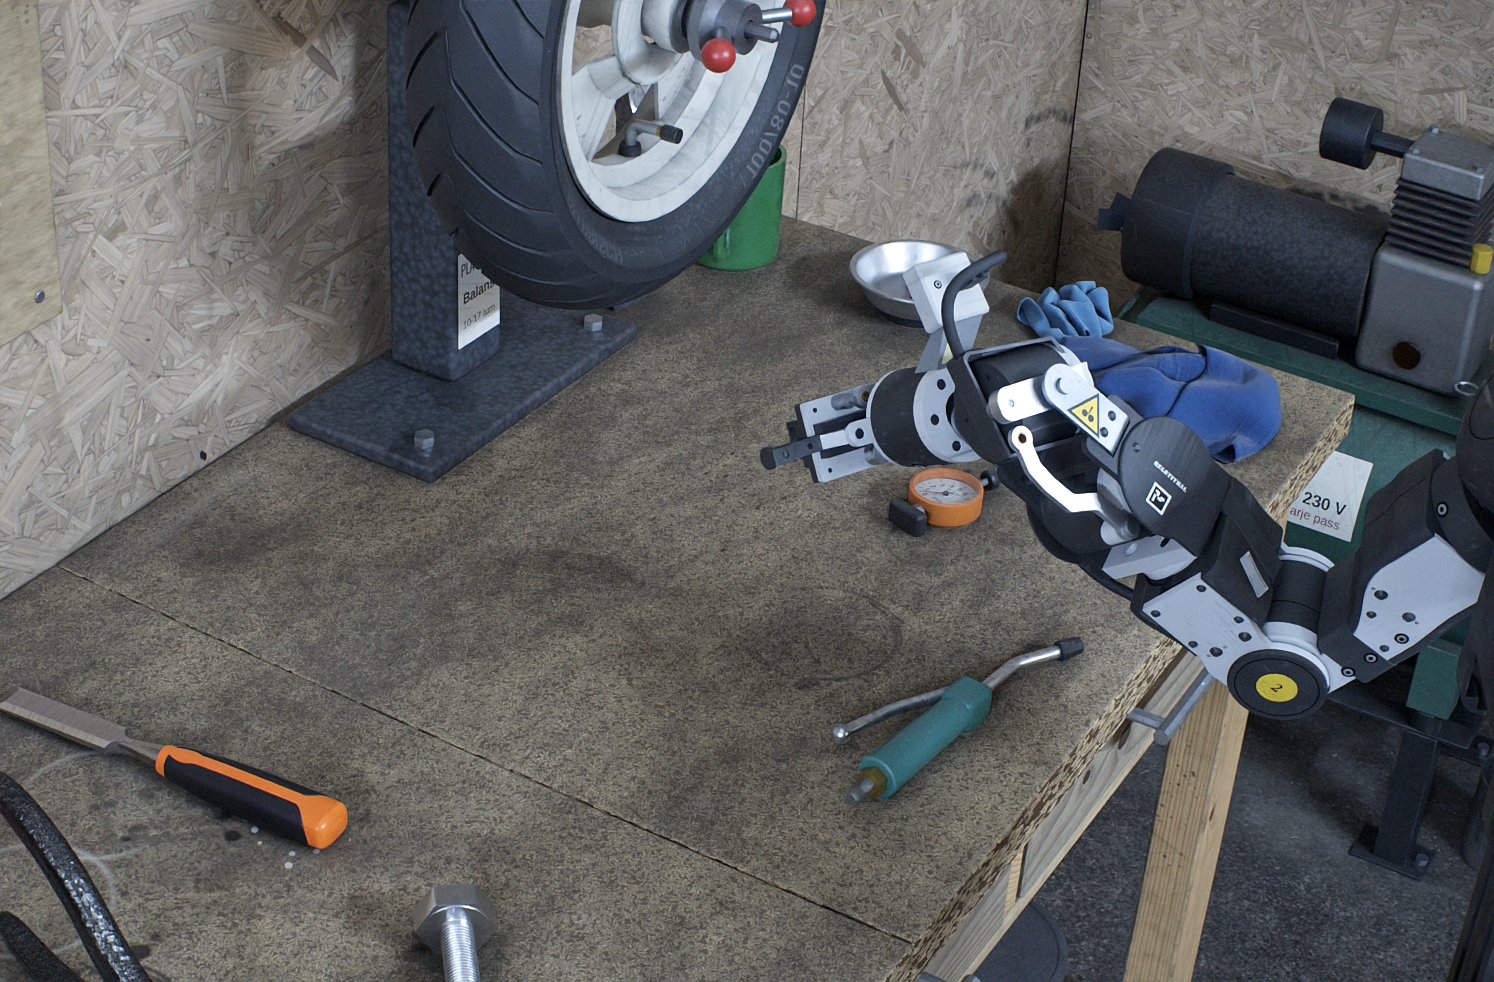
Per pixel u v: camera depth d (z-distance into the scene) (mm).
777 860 1376
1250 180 2667
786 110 1706
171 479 1673
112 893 1318
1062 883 2713
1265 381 1810
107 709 1456
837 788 1434
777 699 1504
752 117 1691
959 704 1470
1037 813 1451
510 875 1353
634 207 1590
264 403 1740
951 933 1377
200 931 1298
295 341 1749
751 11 1539
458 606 1569
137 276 1573
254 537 1622
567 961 1297
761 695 1506
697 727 1476
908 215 2639
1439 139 2519
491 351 1805
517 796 1411
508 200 1464
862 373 1853
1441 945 2648
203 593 1565
